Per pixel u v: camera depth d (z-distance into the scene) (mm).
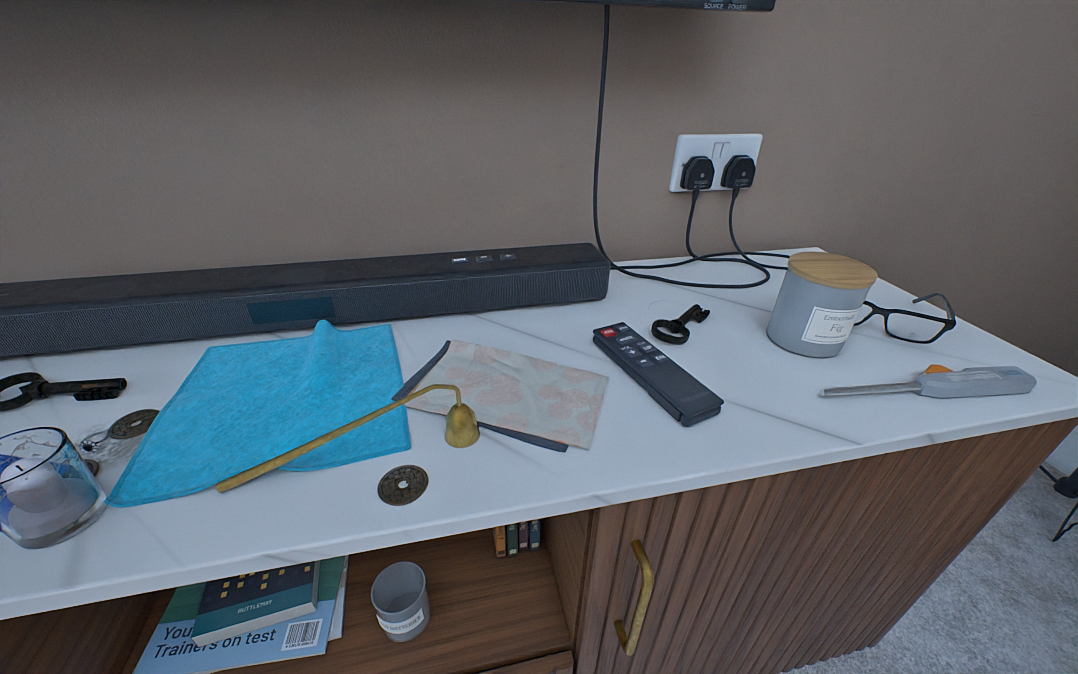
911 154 800
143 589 299
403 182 635
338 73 551
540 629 568
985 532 1144
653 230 765
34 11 466
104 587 290
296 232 639
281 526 325
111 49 494
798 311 506
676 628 551
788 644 673
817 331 502
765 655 672
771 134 720
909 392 472
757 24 628
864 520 504
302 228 637
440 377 470
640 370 462
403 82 571
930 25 684
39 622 429
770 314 609
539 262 587
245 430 402
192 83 525
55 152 531
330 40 533
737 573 503
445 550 655
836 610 646
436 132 610
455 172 643
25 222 561
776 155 742
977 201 893
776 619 603
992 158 845
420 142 613
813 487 440
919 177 831
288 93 551
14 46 476
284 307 518
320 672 524
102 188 560
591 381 469
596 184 623
